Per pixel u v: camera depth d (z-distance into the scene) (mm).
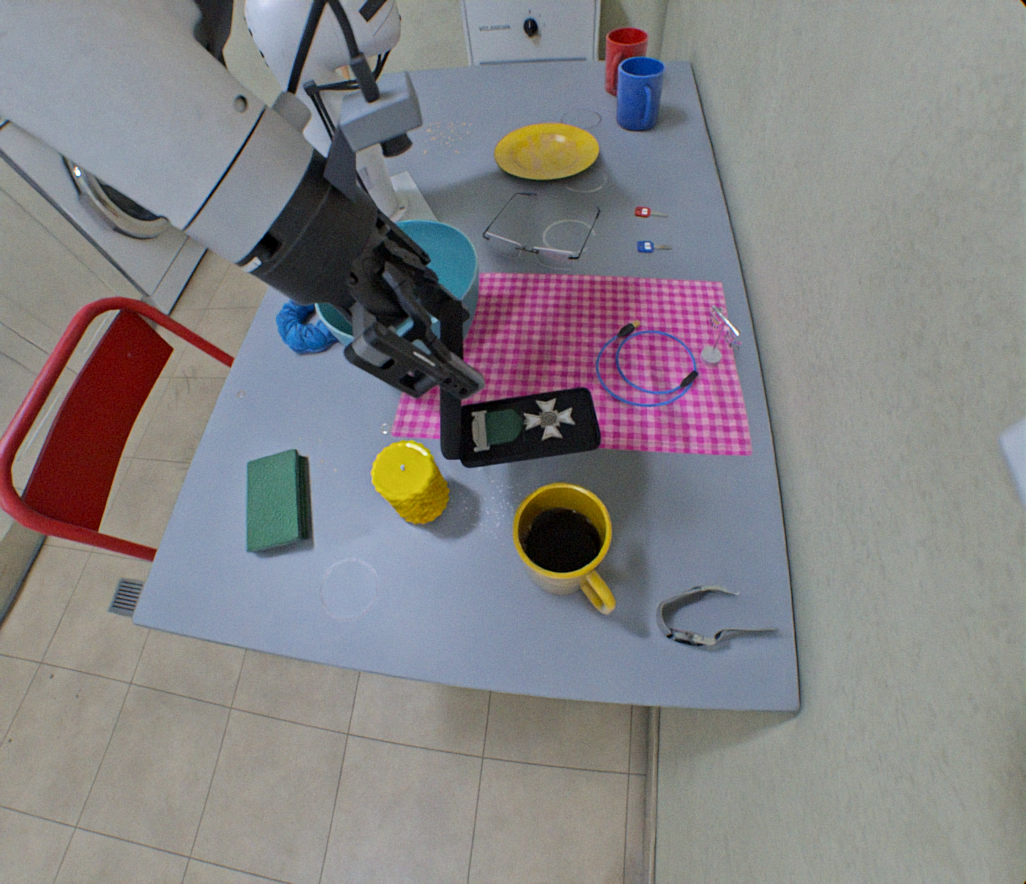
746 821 463
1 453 530
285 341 616
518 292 626
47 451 586
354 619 455
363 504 511
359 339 242
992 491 215
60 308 1330
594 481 497
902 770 257
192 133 173
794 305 460
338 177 219
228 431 574
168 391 1585
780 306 495
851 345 353
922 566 260
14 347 1208
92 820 995
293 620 460
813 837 339
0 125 1138
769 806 417
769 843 407
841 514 357
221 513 522
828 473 382
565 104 849
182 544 509
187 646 1170
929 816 234
